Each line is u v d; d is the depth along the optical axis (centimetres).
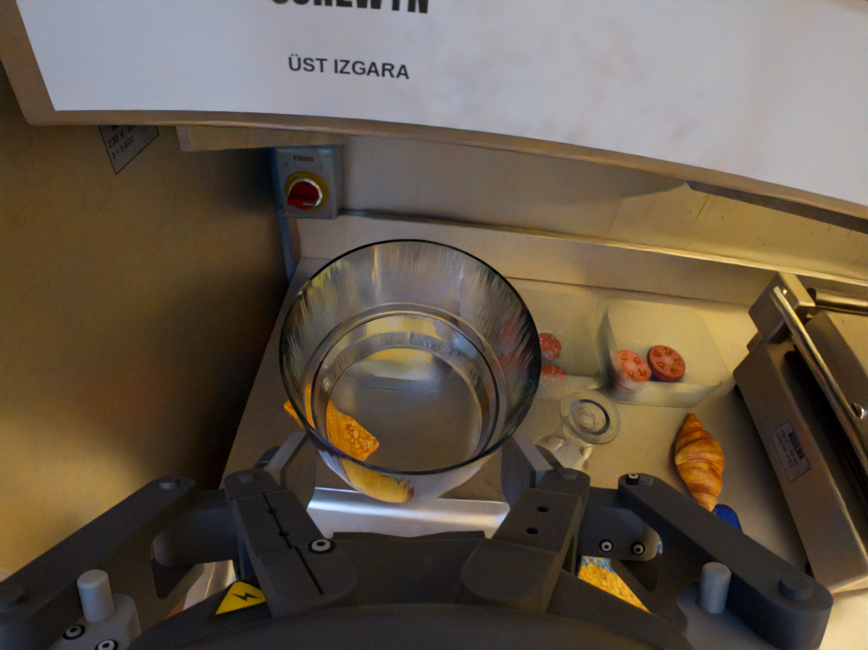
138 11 12.2
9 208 20.2
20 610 5.1
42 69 13.3
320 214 62.4
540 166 62.2
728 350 68.8
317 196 58.6
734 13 11.8
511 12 12.5
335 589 5.6
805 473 46.1
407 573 7.3
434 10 12.5
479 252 71.5
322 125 15.4
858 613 41.1
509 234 68.7
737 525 48.3
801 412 48.6
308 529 7.6
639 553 10.3
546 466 12.2
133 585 7.5
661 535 8.9
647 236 70.0
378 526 45.3
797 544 47.0
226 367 53.9
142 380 35.5
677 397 61.2
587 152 15.8
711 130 14.7
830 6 11.2
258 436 51.1
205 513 9.9
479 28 12.9
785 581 6.1
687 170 16.0
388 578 7.2
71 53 13.0
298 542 7.2
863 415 39.6
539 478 12.0
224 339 52.6
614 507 10.5
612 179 63.0
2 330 20.6
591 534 10.6
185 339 42.8
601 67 13.5
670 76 13.5
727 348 69.1
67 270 25.5
